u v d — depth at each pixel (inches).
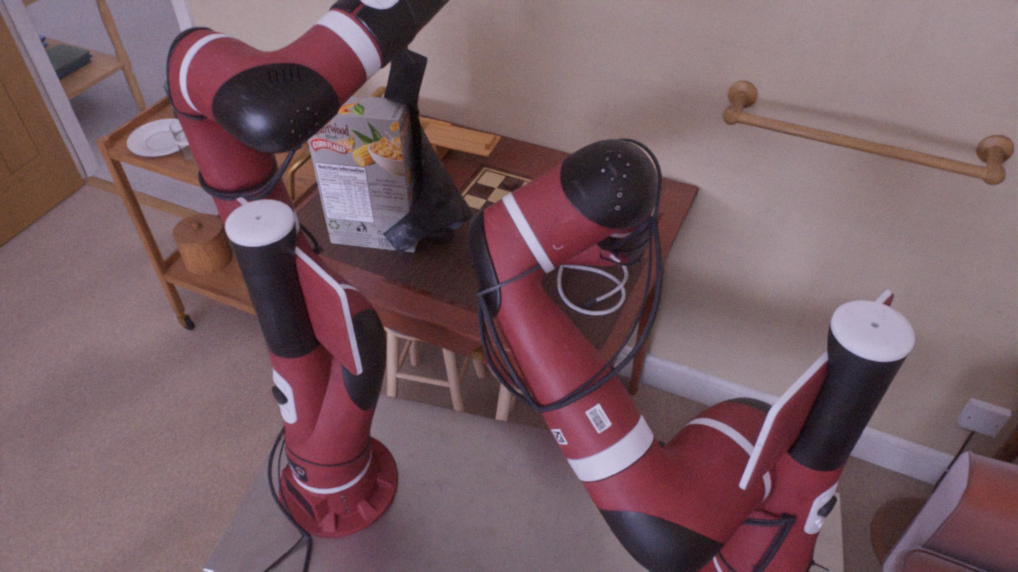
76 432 85.16
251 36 81.27
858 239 65.33
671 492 35.28
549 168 70.69
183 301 99.61
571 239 33.77
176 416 86.59
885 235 63.97
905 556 57.07
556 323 34.55
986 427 71.19
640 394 88.25
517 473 53.86
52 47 125.88
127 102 134.81
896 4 52.27
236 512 51.90
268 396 88.50
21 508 78.54
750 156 64.68
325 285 36.14
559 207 33.28
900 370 72.48
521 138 74.25
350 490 49.87
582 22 63.40
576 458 35.46
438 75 73.66
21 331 96.08
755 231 69.40
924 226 61.93
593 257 49.59
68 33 153.78
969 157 56.80
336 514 50.82
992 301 63.62
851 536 75.59
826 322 72.61
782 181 64.90
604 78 65.93
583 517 51.41
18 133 104.91
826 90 58.21
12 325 96.83
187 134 39.55
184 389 89.33
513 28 66.65
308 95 33.98
